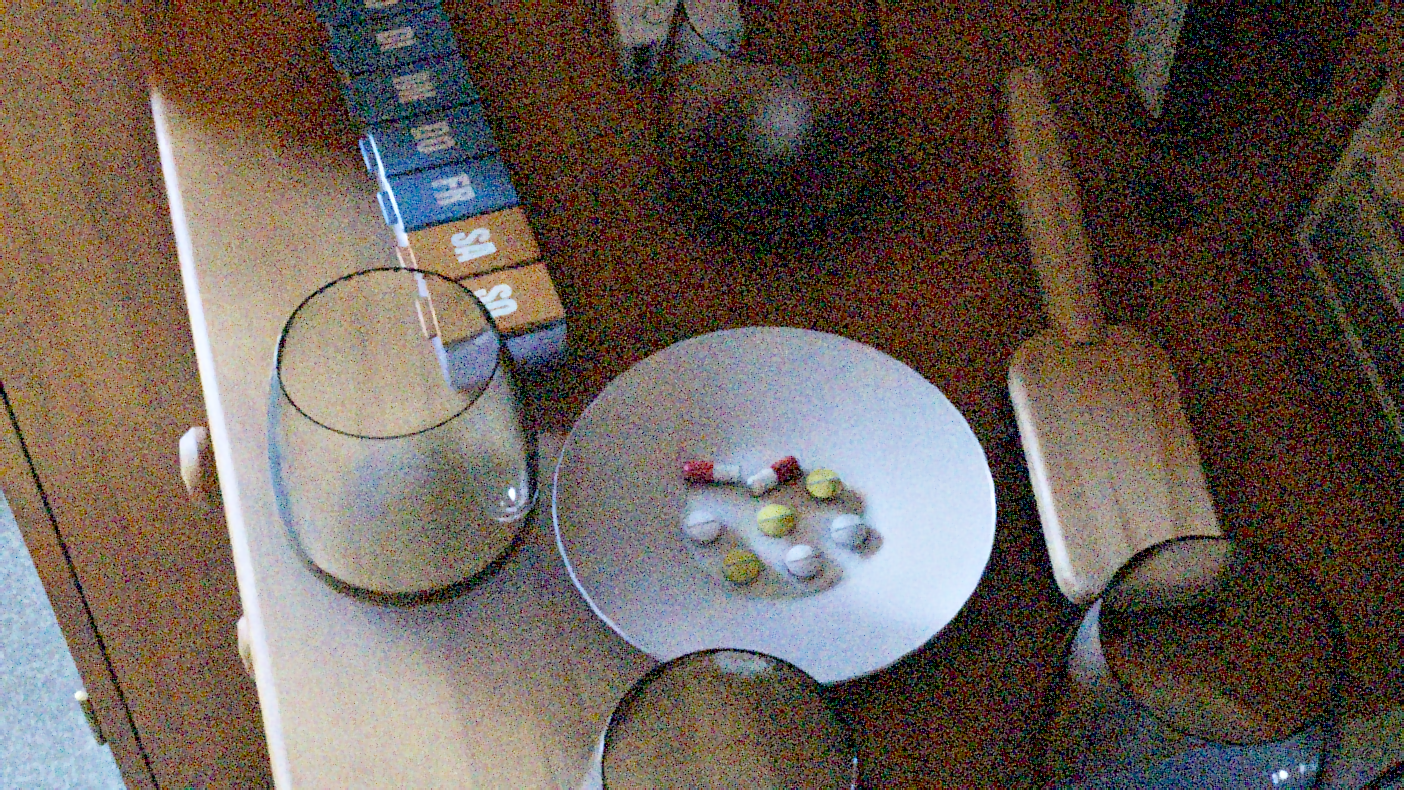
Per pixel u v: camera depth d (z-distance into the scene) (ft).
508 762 2.161
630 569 2.255
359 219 2.616
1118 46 2.830
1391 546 2.342
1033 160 2.500
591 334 2.510
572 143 2.703
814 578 2.280
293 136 2.702
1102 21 2.860
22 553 5.683
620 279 2.563
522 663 2.232
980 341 2.513
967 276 2.575
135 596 4.233
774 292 2.555
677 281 2.563
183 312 3.654
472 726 2.185
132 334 3.660
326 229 2.605
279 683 2.213
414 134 2.592
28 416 3.746
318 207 2.628
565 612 2.272
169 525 4.090
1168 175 2.685
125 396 3.776
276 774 2.157
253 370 2.468
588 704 2.203
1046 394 2.335
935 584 2.241
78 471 3.895
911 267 2.583
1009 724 2.197
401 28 2.708
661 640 2.187
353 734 2.178
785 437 2.392
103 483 3.941
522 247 2.481
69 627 4.262
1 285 3.488
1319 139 2.450
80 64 3.188
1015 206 2.648
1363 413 2.382
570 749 2.171
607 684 2.218
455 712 2.195
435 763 2.159
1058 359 2.366
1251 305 2.554
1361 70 2.372
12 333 3.579
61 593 4.170
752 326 2.521
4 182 3.322
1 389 3.702
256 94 2.748
